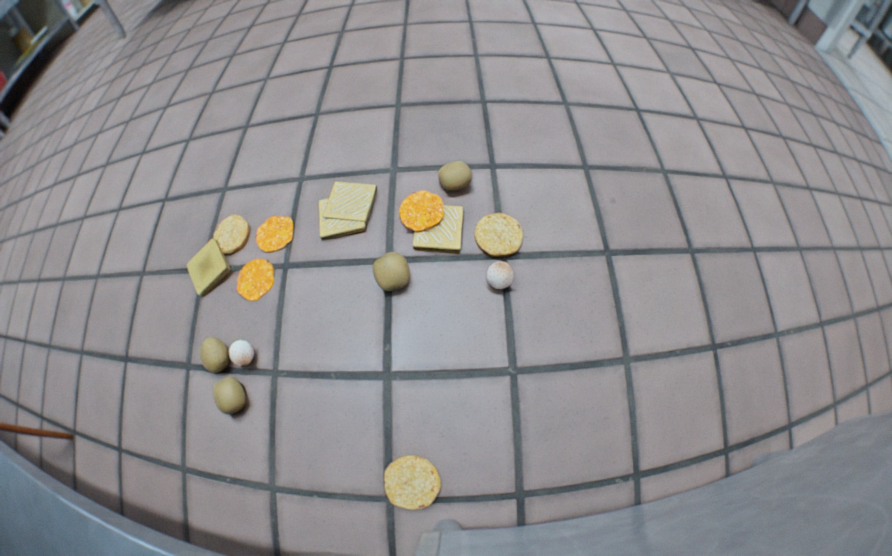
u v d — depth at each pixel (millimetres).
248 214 548
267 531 364
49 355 447
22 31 904
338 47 726
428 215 514
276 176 576
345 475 399
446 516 378
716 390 419
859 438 167
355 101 640
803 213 534
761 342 441
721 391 419
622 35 743
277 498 383
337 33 751
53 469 354
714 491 220
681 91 662
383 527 373
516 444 413
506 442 412
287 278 502
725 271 490
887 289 454
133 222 557
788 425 384
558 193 547
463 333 467
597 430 412
